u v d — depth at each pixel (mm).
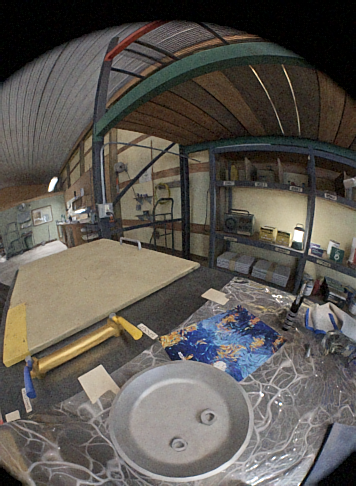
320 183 818
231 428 109
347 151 325
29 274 537
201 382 173
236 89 348
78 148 3958
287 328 247
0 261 4840
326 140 418
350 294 737
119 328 277
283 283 1160
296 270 1283
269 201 1293
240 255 1598
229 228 1415
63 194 6446
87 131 2966
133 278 462
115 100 1807
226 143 1079
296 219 1157
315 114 237
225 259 1522
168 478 51
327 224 922
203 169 1651
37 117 1530
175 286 450
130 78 1249
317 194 664
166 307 364
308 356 180
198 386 170
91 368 211
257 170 1233
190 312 344
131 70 997
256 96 345
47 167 5383
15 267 3616
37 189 7957
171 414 137
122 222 3351
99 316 312
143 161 2258
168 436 110
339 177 539
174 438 107
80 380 185
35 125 1828
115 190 2976
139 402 150
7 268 3636
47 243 6650
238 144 1013
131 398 147
